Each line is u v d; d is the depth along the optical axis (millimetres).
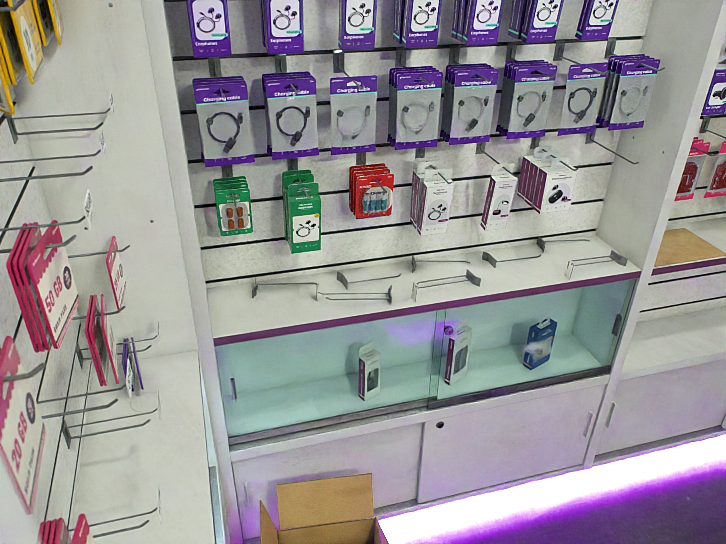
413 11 1232
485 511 2085
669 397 2099
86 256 1181
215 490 1500
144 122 1084
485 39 1309
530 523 2047
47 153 1064
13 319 837
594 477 2216
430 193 1458
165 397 1235
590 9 1336
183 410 1204
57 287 679
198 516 998
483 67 1367
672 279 2096
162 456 1104
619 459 2164
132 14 992
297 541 1715
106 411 1199
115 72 1029
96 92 1037
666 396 2091
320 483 1678
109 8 979
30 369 880
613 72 1495
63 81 1014
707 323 2142
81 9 968
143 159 1117
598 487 2178
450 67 1363
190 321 1323
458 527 2029
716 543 1993
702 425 2253
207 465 1088
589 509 2098
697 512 2094
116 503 1017
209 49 1163
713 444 2361
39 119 1033
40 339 654
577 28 1382
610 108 1530
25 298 625
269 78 1255
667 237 1861
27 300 628
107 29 993
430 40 1281
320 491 1682
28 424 517
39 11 850
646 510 2098
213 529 978
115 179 1121
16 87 999
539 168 1554
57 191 1102
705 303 2198
